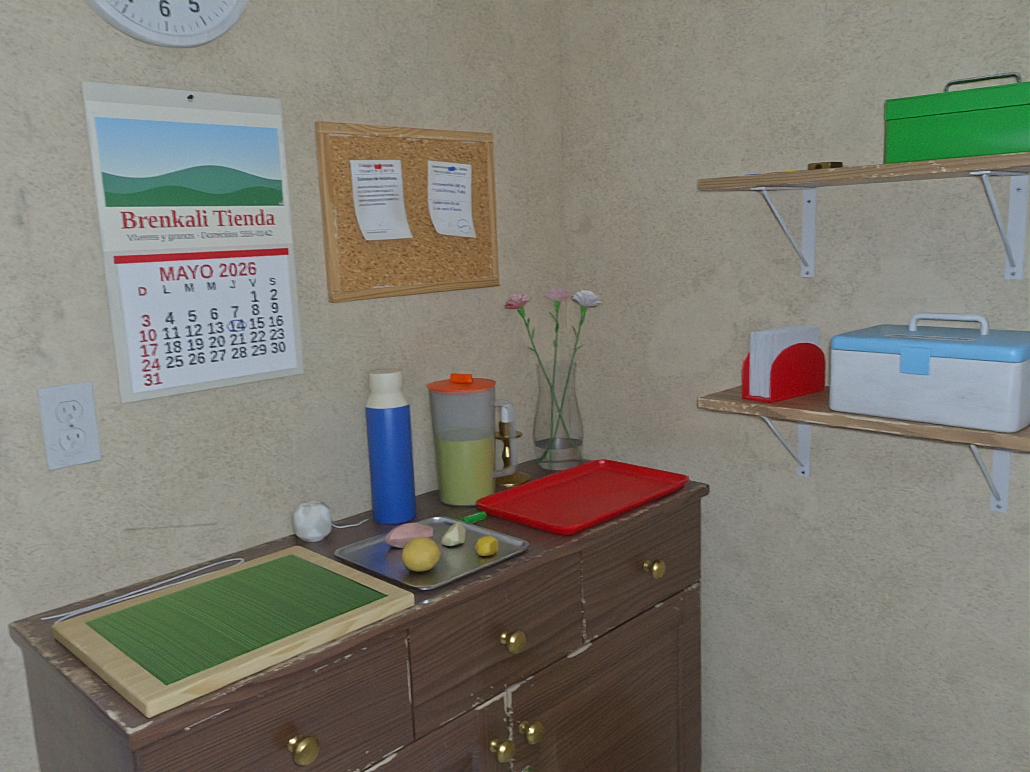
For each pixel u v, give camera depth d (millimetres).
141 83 1223
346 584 1192
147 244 1244
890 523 1481
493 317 1759
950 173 1171
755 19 1511
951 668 1447
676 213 1683
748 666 1728
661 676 1620
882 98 1383
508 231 1765
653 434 1804
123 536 1267
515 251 1785
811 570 1598
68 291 1181
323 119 1435
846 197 1447
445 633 1209
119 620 1109
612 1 1712
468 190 1660
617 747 1539
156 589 1251
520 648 1277
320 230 1452
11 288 1132
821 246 1490
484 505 1511
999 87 1117
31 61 1124
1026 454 1317
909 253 1391
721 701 1788
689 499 1605
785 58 1484
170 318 1272
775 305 1567
